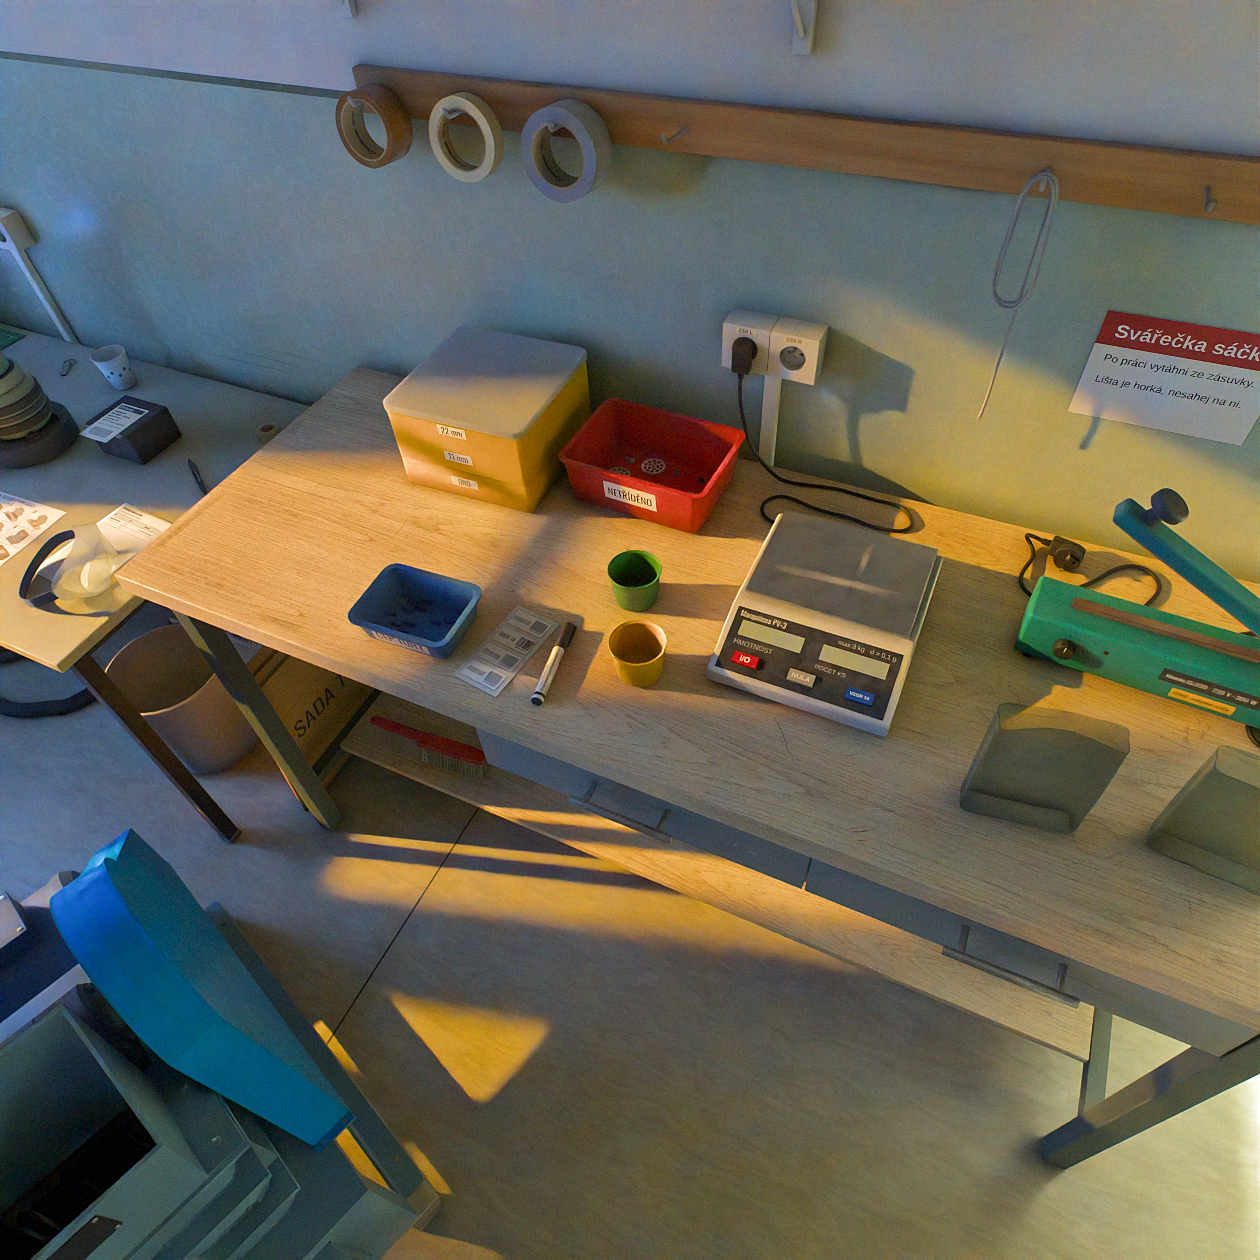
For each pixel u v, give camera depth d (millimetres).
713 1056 1609
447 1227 1453
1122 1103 1211
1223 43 828
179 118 1460
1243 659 1006
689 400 1417
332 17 1208
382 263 1495
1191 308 1002
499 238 1352
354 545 1335
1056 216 995
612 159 1178
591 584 1253
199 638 1440
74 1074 887
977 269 1074
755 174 1109
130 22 1362
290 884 1881
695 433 1370
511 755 1229
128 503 1654
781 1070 1587
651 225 1223
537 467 1331
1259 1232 1394
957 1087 1554
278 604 1258
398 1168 1438
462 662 1167
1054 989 958
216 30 1305
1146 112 891
